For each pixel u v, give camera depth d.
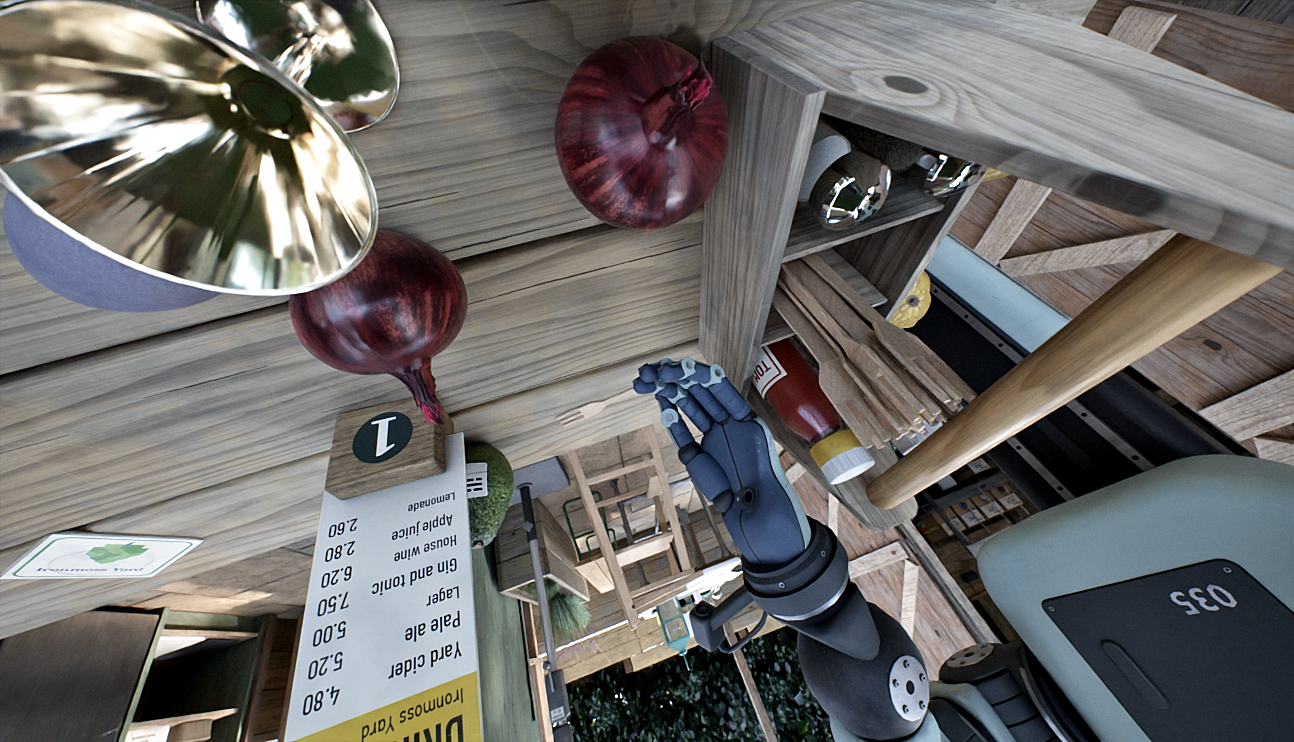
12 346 0.185
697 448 0.271
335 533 0.261
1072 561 0.363
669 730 4.805
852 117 0.134
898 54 0.146
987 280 0.567
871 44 0.155
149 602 1.903
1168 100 0.106
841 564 0.218
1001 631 3.228
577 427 0.427
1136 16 0.898
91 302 0.136
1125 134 0.100
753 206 0.194
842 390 0.208
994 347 0.554
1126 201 0.092
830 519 3.019
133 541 0.325
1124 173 0.091
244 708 2.210
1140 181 0.089
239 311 0.210
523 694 2.130
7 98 0.064
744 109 0.174
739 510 0.243
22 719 1.424
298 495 0.356
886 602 2.657
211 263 0.094
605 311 0.302
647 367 0.247
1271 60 0.765
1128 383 0.461
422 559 0.253
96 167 0.079
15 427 0.217
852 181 0.160
